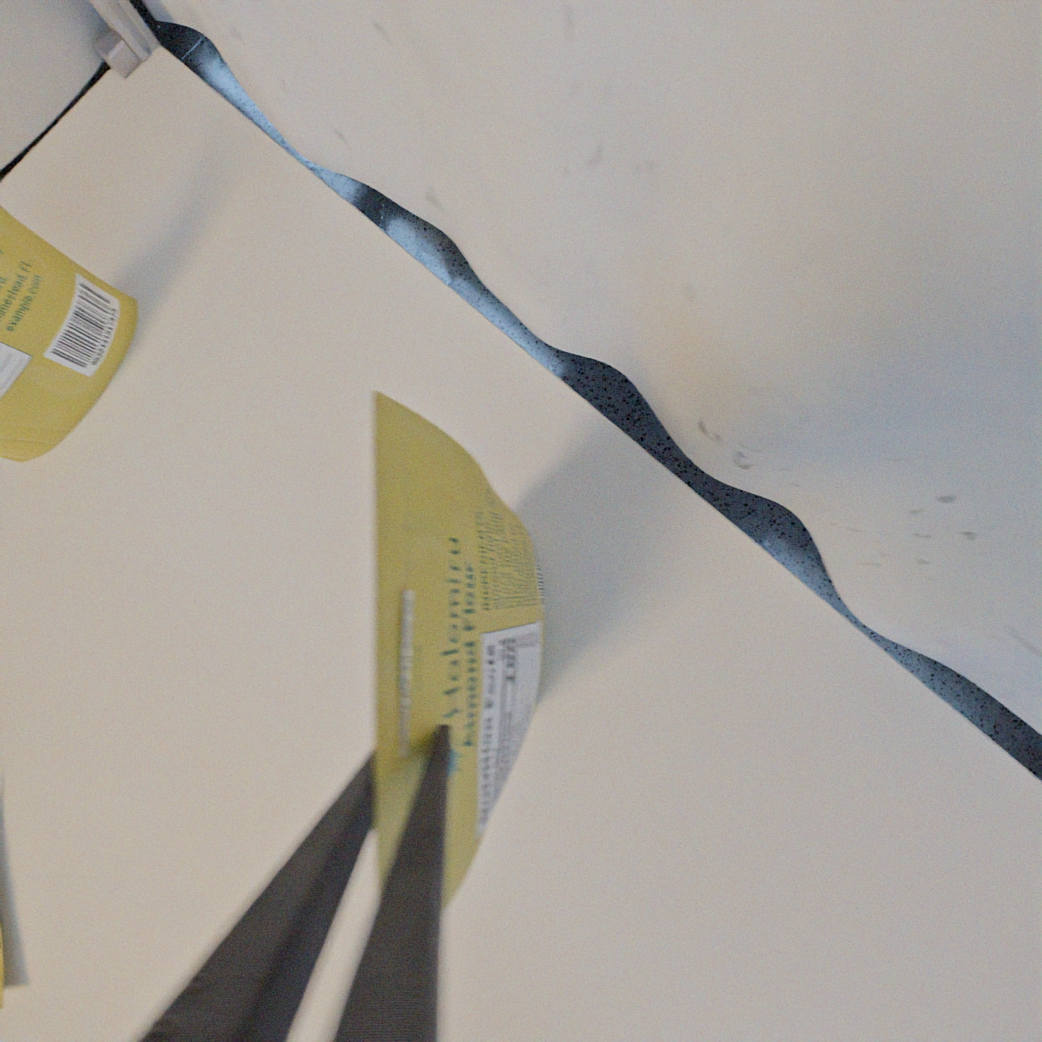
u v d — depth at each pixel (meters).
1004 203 0.110
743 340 0.218
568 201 0.224
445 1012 0.323
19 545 0.382
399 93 0.278
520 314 0.363
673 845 0.324
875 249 0.142
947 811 0.315
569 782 0.333
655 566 0.345
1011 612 0.212
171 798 0.352
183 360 0.389
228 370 0.386
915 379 0.166
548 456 0.360
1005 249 0.117
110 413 0.389
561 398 0.364
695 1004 0.313
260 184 0.402
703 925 0.318
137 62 0.421
